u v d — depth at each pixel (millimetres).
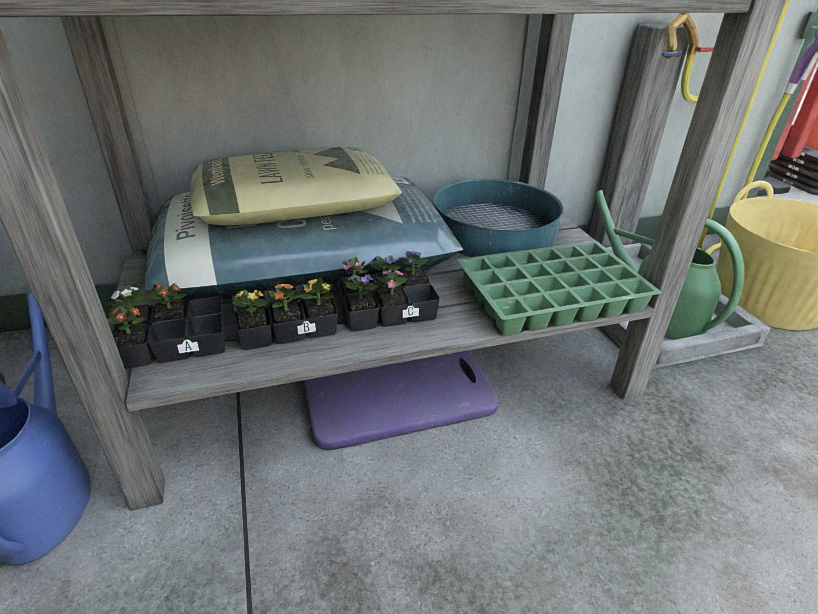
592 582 842
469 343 943
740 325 1381
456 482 993
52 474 839
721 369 1282
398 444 1066
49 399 993
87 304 705
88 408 789
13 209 615
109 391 784
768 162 1793
